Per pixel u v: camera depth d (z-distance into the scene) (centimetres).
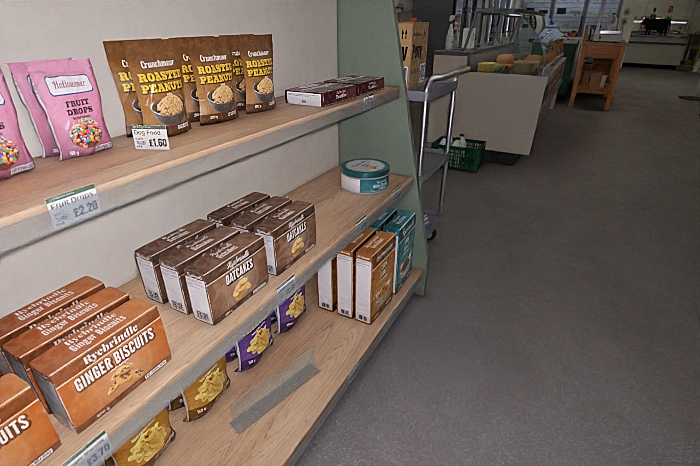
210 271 80.7
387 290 156.3
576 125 502.3
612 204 284.4
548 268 210.4
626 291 192.2
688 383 142.6
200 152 77.0
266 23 121.5
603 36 555.8
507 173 341.3
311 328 148.2
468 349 158.5
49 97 68.3
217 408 117.3
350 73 160.4
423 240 176.3
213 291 82.4
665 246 231.0
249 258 90.5
